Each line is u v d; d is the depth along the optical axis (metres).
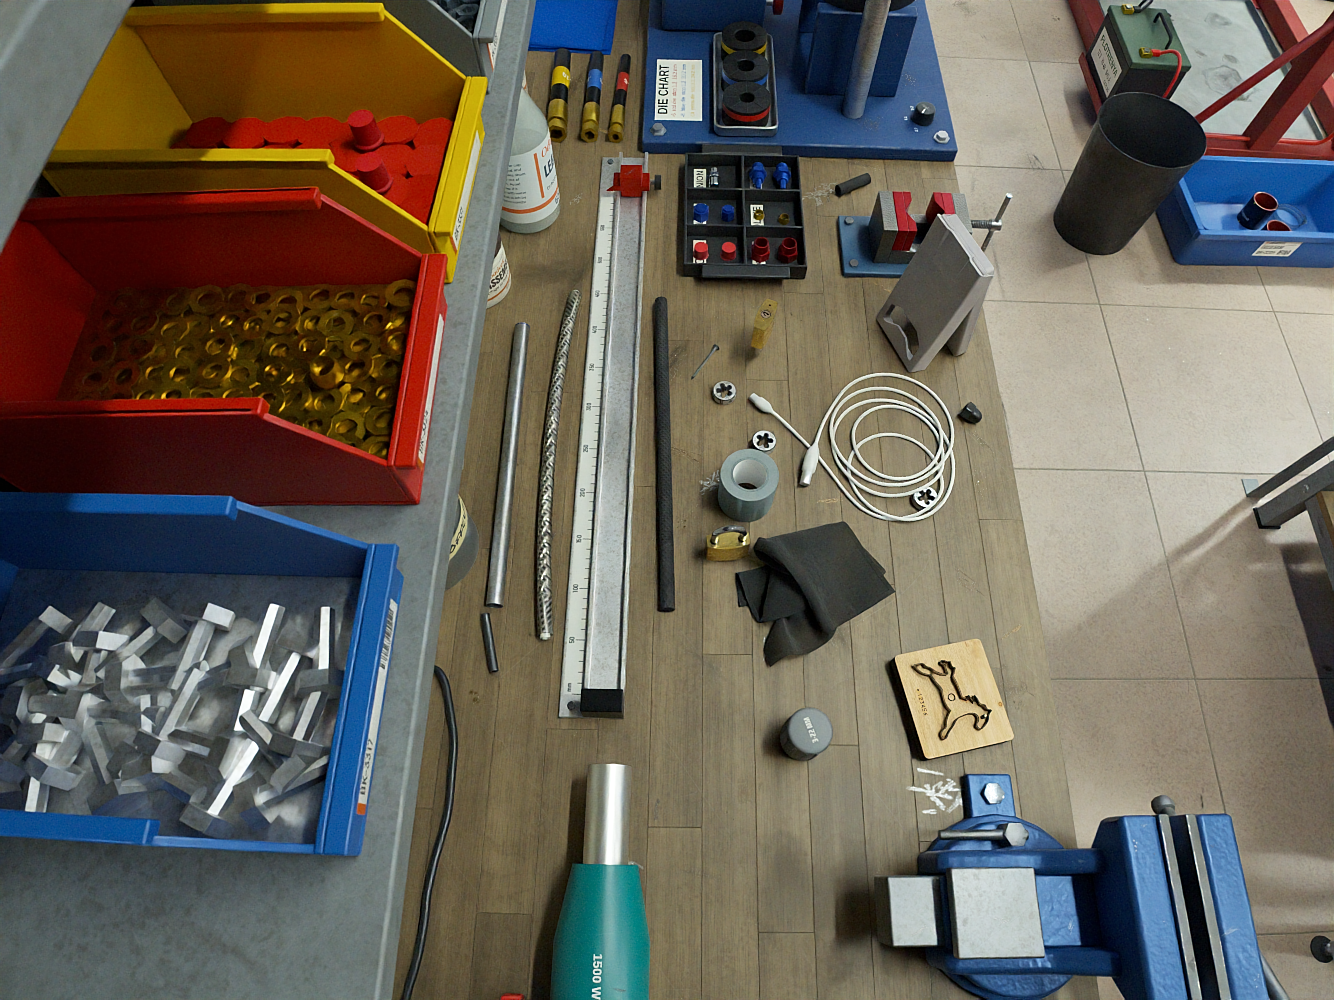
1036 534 1.753
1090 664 1.629
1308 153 2.199
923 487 0.784
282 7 0.354
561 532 0.775
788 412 0.834
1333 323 2.016
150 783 0.267
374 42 0.371
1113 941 0.525
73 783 0.269
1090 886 0.560
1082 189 1.977
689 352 0.865
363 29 0.365
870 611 0.743
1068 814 0.666
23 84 0.121
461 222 0.386
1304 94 2.017
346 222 0.319
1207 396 1.913
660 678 0.715
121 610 0.303
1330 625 1.665
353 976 0.256
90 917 0.262
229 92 0.398
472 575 0.755
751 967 0.617
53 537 0.277
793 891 0.641
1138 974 0.493
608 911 0.573
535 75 1.057
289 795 0.266
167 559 0.296
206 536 0.273
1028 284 2.054
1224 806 1.509
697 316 0.886
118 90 0.357
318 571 0.305
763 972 0.616
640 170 0.935
